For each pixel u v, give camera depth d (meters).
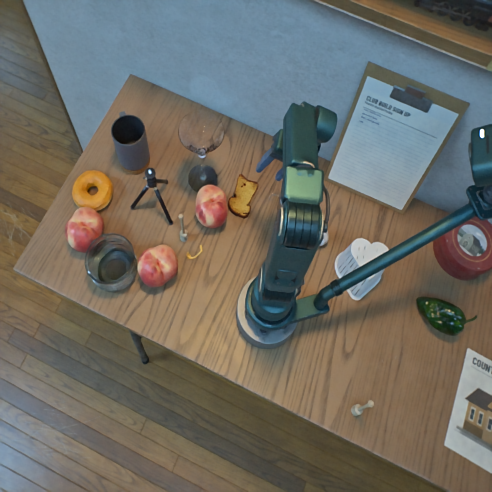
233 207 1.127
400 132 1.004
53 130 2.097
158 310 1.028
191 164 1.177
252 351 1.006
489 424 0.975
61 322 1.771
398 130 1.002
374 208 1.159
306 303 0.959
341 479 1.619
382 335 1.036
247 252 1.094
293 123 0.684
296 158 0.644
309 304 0.959
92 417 1.649
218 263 1.079
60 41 1.324
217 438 1.647
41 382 1.684
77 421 1.641
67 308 1.793
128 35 1.179
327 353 1.014
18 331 1.748
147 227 1.103
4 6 2.361
